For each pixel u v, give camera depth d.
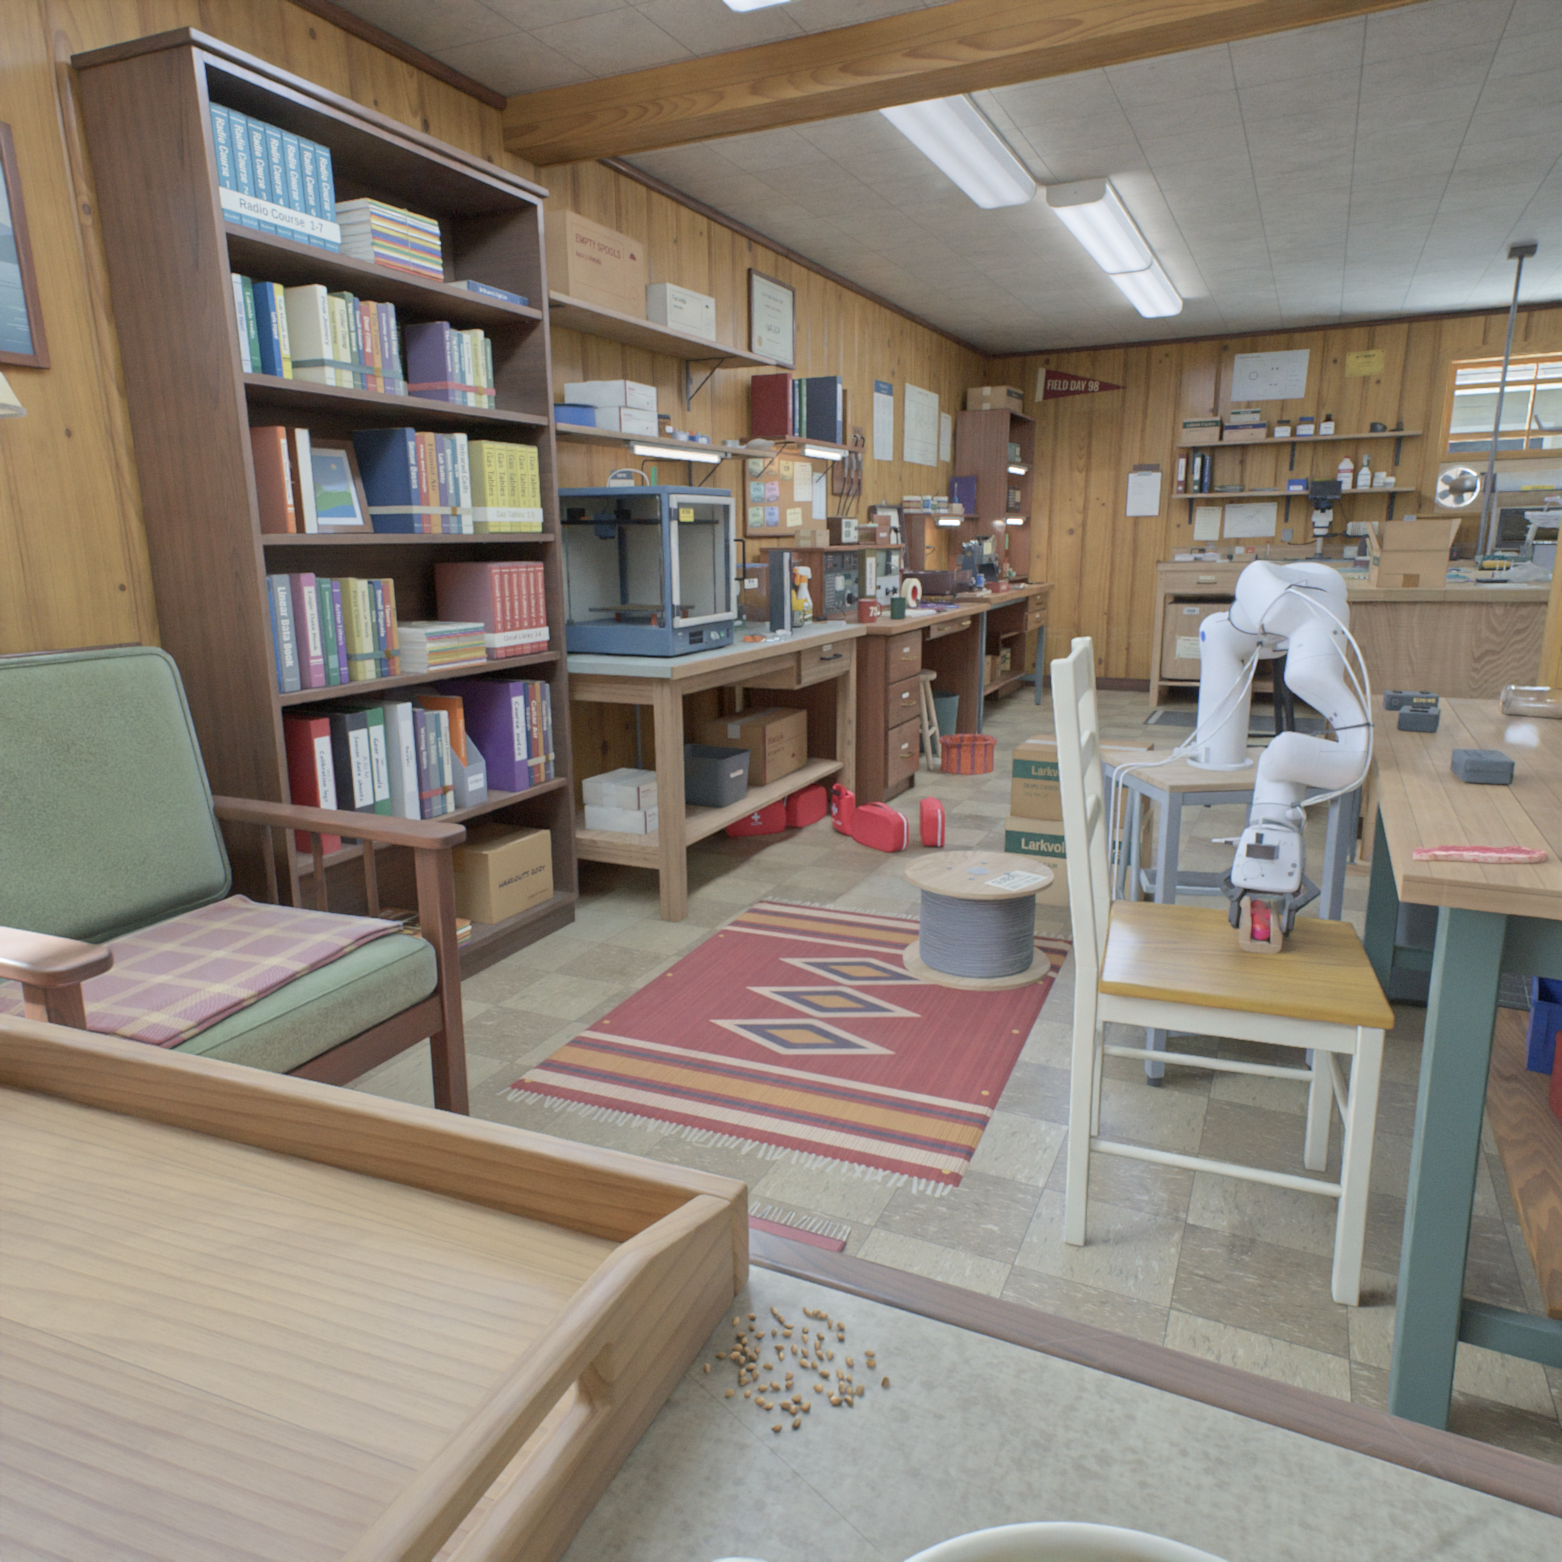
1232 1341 1.601
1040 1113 2.212
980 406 7.317
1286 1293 1.700
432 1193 0.368
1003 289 5.762
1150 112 3.376
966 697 5.899
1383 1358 1.572
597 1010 2.706
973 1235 1.835
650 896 3.549
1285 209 4.438
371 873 2.093
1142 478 7.578
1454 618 3.803
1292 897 1.808
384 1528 0.204
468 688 3.037
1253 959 1.773
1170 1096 2.276
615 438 3.437
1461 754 1.707
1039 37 2.594
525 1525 0.234
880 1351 0.308
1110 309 6.343
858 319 5.706
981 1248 1.802
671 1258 0.286
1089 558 7.859
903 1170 2.012
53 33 2.132
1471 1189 1.348
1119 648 7.892
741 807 3.773
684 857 3.308
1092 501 7.777
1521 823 1.461
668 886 3.295
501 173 2.738
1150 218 4.510
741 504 4.722
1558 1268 1.443
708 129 3.083
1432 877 1.244
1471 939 1.294
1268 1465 0.272
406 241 2.504
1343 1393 1.510
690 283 4.208
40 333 2.120
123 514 2.304
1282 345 7.122
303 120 2.322
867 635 4.549
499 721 3.012
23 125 2.091
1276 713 4.732
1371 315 6.734
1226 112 3.394
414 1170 0.369
